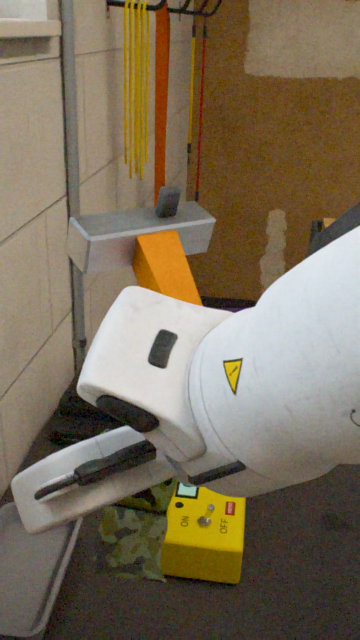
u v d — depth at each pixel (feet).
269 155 7.149
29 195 2.762
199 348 0.984
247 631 1.973
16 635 1.822
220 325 0.975
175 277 1.167
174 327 1.019
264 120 6.993
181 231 1.219
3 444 2.767
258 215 7.473
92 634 1.943
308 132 6.969
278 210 7.406
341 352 0.681
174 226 1.201
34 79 2.682
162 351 0.985
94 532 2.328
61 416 2.839
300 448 0.818
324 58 6.620
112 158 4.059
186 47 6.437
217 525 2.141
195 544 2.069
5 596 2.049
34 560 2.189
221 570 2.098
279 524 2.400
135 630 1.961
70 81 2.979
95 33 3.439
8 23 2.226
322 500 2.531
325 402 0.722
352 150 6.973
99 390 0.947
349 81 6.675
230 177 7.332
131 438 1.105
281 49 6.652
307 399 0.739
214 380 0.903
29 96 2.649
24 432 3.007
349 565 2.230
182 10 4.260
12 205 2.594
